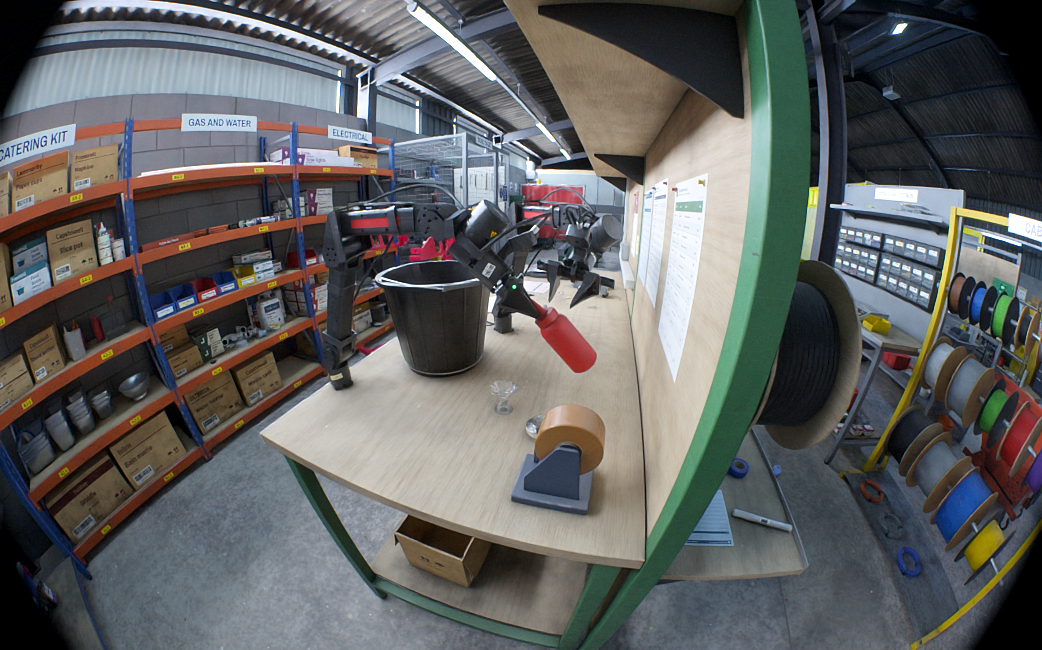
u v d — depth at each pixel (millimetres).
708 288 326
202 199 1464
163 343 1217
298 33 1556
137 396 952
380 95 3171
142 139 850
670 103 452
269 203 2069
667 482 370
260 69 1649
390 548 953
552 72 382
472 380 820
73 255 494
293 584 840
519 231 890
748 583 855
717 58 189
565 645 628
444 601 783
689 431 328
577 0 197
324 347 705
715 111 275
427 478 505
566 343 579
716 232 303
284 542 1017
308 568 934
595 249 667
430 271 968
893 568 521
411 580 842
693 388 342
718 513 501
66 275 466
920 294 958
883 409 1695
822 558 819
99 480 551
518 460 557
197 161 1332
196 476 1185
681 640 707
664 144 621
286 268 2210
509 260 967
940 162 2925
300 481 612
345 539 727
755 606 745
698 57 194
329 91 2533
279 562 914
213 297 1425
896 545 615
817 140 8043
